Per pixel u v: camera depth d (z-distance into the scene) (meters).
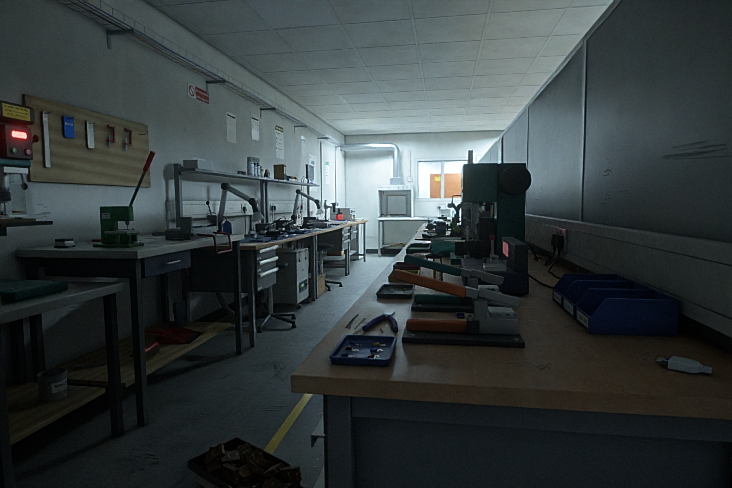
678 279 0.917
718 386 0.661
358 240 8.707
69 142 2.618
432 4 3.396
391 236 9.950
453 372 0.728
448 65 4.925
